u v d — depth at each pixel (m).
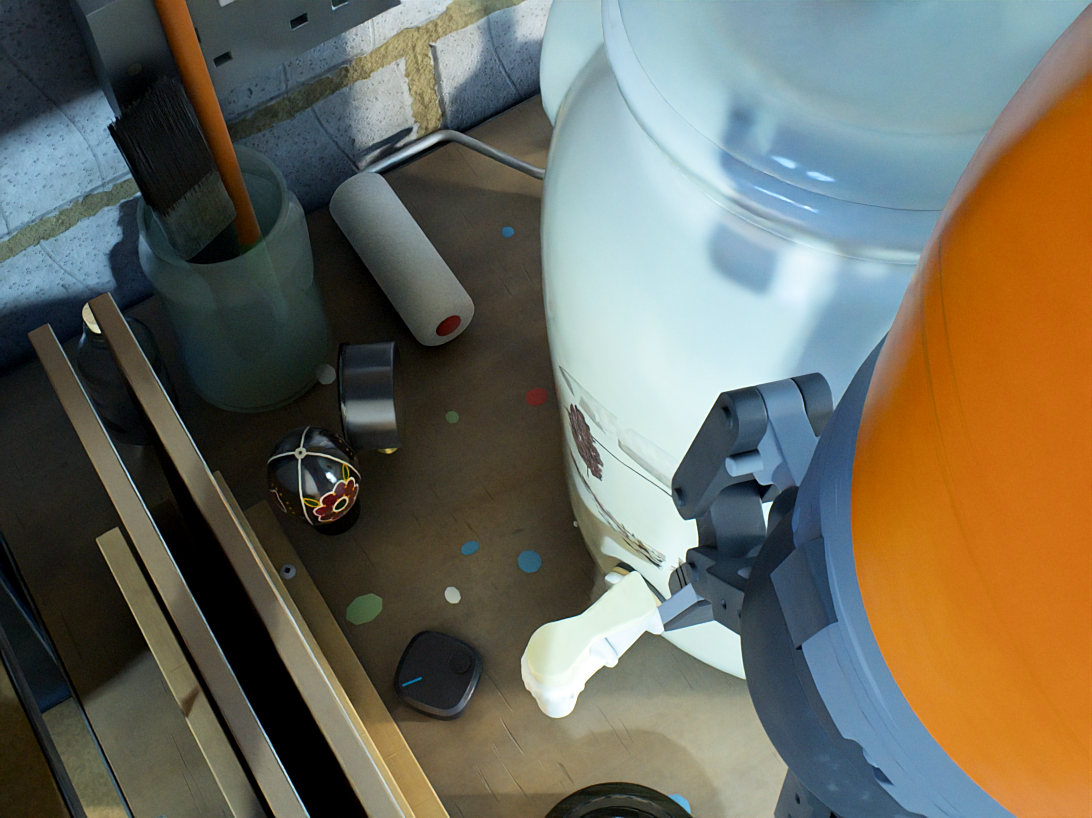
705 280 0.596
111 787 1.176
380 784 0.557
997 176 0.186
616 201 0.624
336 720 0.570
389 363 0.822
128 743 0.802
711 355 0.601
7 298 0.899
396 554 0.842
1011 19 0.560
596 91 0.653
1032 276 0.178
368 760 0.562
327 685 0.578
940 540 0.212
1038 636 0.191
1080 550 0.176
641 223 0.614
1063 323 0.172
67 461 0.891
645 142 0.615
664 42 0.560
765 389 0.404
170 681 0.754
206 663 0.586
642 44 0.566
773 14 0.572
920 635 0.231
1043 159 0.176
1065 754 0.200
